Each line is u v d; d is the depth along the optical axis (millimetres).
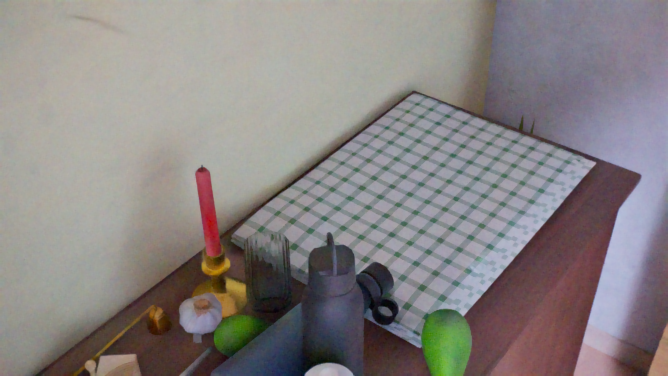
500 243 1189
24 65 847
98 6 896
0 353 974
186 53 1038
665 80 1610
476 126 1442
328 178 1320
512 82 1847
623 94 1685
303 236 1207
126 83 973
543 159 1355
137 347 1065
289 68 1233
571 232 1241
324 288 822
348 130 1451
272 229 1221
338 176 1325
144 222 1096
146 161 1054
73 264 1017
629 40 1615
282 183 1340
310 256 830
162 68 1013
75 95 917
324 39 1280
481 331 1080
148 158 1054
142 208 1082
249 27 1120
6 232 911
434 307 1085
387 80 1498
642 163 1740
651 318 1940
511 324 1090
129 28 944
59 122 913
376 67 1447
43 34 852
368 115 1490
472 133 1421
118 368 980
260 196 1301
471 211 1248
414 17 1490
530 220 1233
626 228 1853
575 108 1776
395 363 1038
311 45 1257
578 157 1365
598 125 1761
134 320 1050
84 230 1010
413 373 1025
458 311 1081
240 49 1122
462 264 1153
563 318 1378
